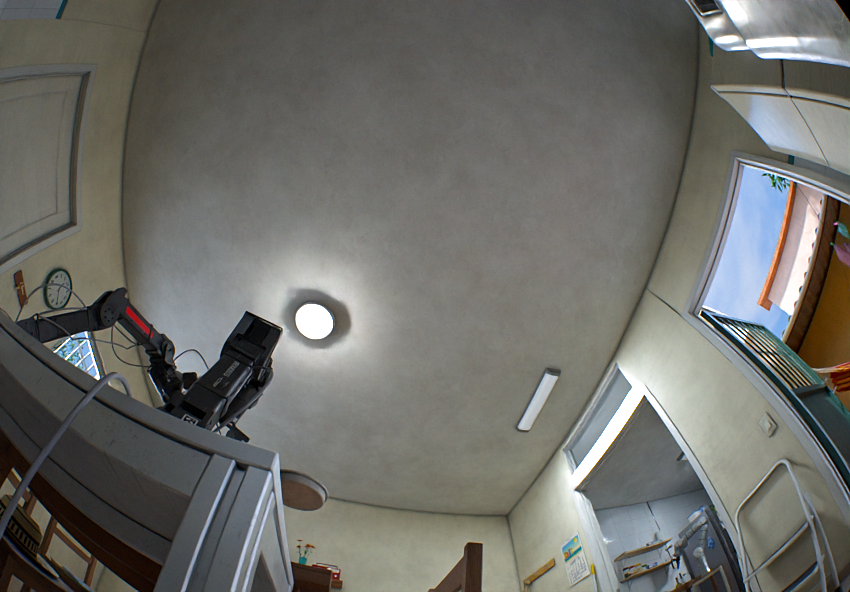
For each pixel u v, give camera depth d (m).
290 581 0.285
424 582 2.494
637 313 2.207
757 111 0.670
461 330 2.310
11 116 0.472
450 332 2.317
